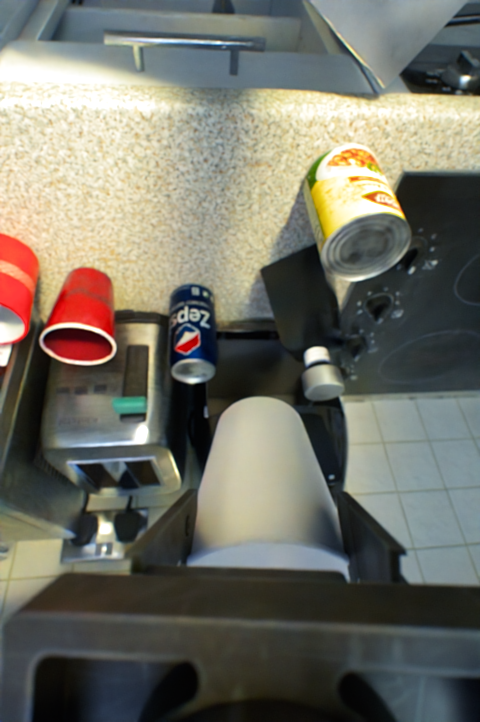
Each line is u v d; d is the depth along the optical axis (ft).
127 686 0.264
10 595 2.020
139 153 1.138
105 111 1.037
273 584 0.270
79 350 1.509
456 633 0.213
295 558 0.708
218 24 1.971
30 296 1.335
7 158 1.122
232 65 1.280
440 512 2.383
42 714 0.238
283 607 0.239
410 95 1.157
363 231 1.038
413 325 1.977
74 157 1.134
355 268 1.157
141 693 0.262
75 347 1.507
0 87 1.032
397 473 2.502
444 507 2.401
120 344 1.612
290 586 0.267
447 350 2.221
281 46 2.070
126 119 1.055
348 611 0.234
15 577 2.063
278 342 1.876
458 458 2.582
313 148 1.163
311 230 1.429
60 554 2.125
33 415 1.564
